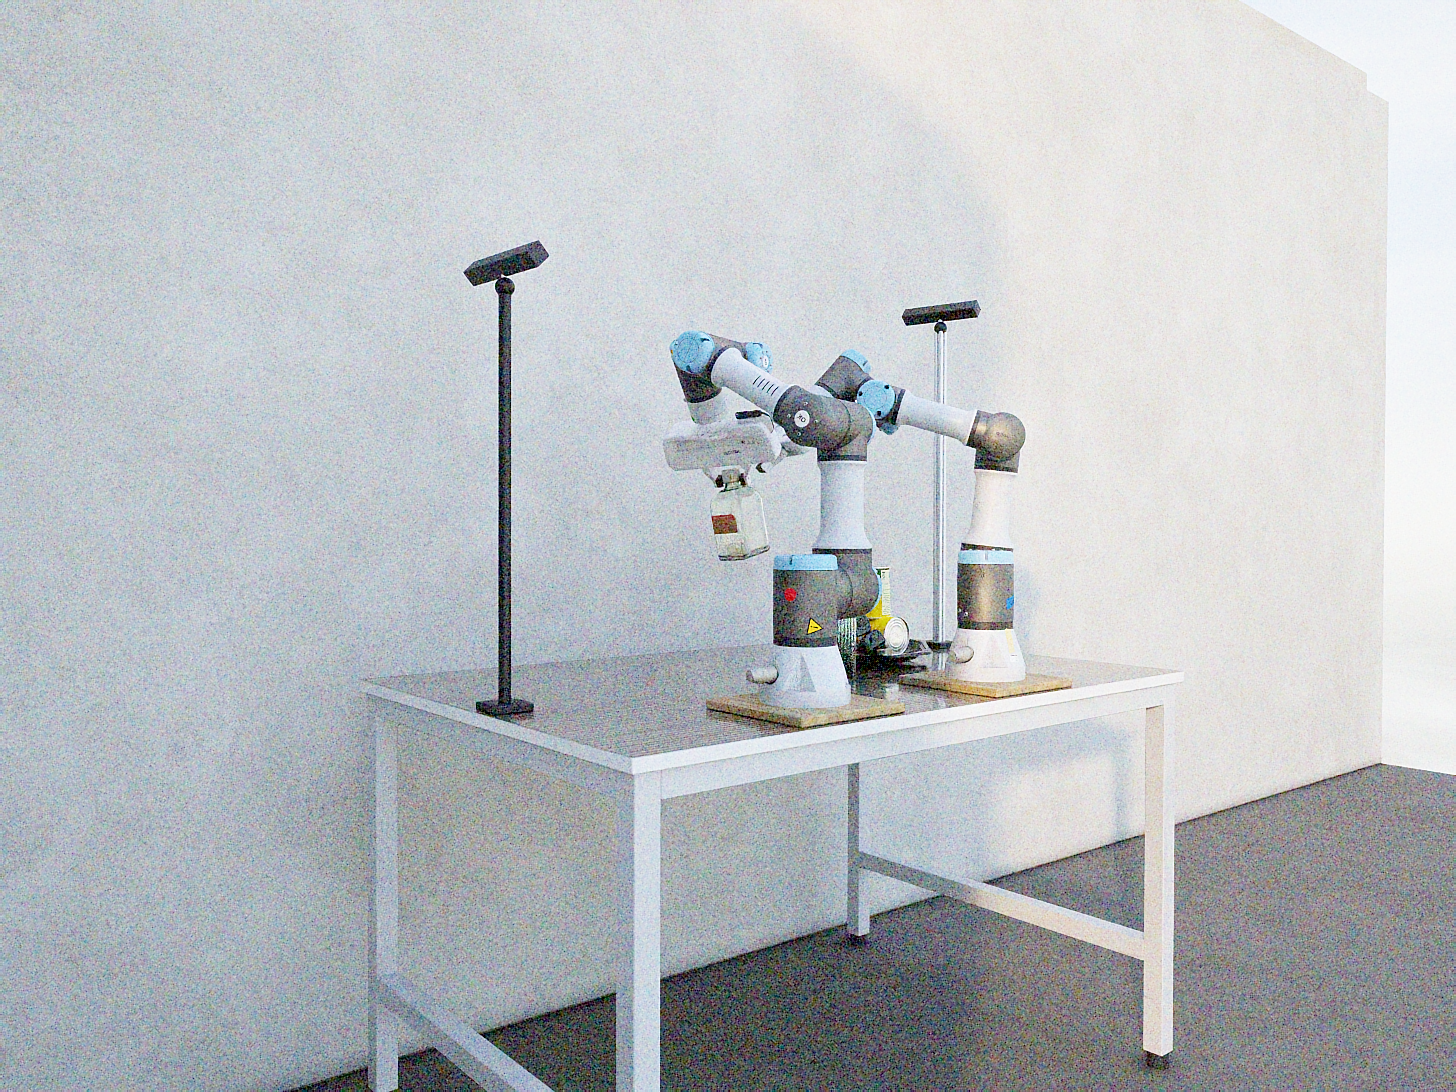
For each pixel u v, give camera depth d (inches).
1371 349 177.04
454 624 82.33
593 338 89.31
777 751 55.37
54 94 66.34
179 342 70.68
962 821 117.70
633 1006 50.14
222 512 72.38
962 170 116.41
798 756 56.27
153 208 69.68
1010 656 70.00
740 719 59.11
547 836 87.32
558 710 61.79
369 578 78.38
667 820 94.35
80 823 67.64
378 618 78.81
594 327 89.36
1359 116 173.38
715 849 97.53
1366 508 176.65
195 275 71.21
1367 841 136.31
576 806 88.89
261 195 73.62
